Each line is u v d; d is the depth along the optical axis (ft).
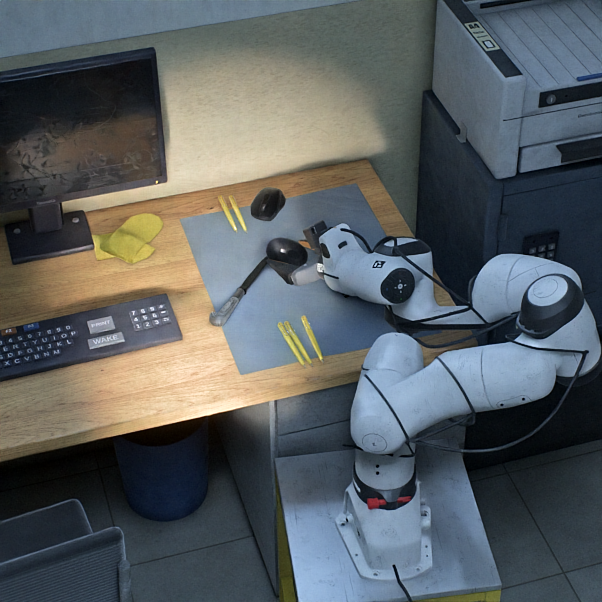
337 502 8.704
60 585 7.276
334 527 8.547
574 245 9.931
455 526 8.543
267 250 9.043
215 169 10.175
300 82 9.928
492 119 9.175
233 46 9.575
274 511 9.513
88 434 8.349
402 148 10.585
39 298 9.282
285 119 10.088
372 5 9.711
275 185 10.268
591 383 11.071
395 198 10.874
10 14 8.929
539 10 9.779
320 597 8.134
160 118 9.094
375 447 7.599
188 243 9.733
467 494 8.745
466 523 8.560
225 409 8.571
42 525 8.944
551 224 9.731
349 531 8.480
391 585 8.197
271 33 9.603
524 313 7.469
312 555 8.378
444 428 7.554
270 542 9.885
